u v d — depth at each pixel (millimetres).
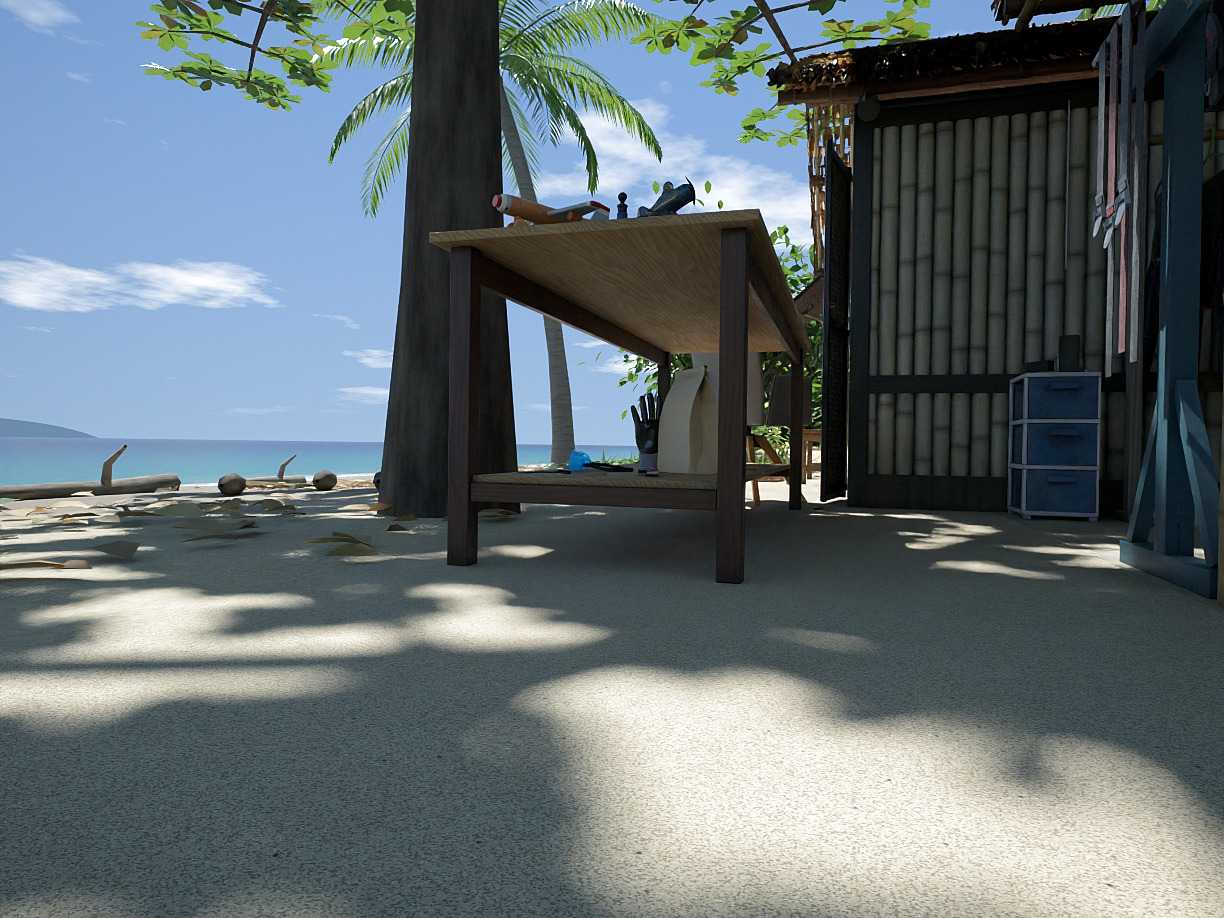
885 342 3938
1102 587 1729
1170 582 1795
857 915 501
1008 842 597
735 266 1698
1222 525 1521
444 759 739
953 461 3860
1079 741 808
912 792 682
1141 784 705
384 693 930
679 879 540
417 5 3448
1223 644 1227
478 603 1460
